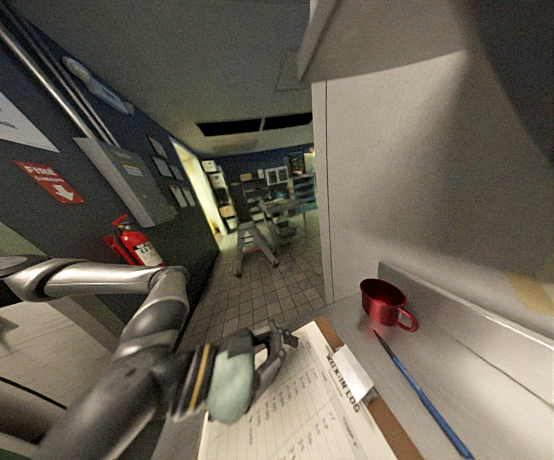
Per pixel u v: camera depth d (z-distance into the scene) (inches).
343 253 24.16
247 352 7.97
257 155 174.08
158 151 71.42
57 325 30.20
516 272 9.17
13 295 15.79
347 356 11.25
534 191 8.19
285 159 184.74
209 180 159.77
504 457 8.49
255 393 7.73
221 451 9.33
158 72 53.92
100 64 51.01
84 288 15.89
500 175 8.75
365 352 11.90
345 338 12.95
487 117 8.74
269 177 175.16
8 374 31.09
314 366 11.45
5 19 38.48
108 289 16.15
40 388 33.37
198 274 74.00
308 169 197.84
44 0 39.46
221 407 6.89
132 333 8.01
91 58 49.47
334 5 4.58
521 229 8.72
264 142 144.34
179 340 50.72
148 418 6.58
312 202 195.11
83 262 17.46
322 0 4.91
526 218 8.53
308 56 5.93
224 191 177.12
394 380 10.47
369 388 9.76
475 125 9.06
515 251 9.07
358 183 17.12
